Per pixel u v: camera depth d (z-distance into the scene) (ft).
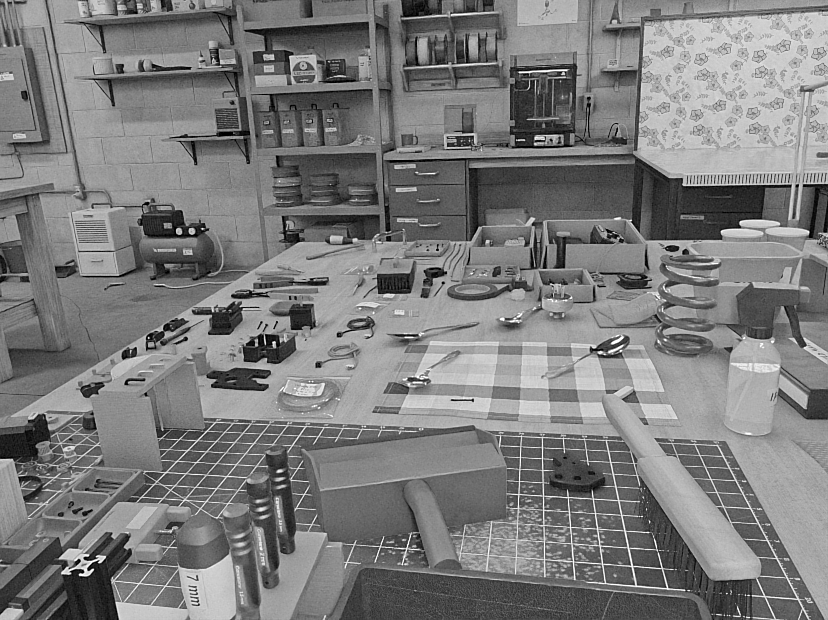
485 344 3.702
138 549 1.981
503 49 14.180
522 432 2.694
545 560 1.939
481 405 2.960
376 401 3.057
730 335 3.695
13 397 9.460
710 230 12.462
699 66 11.441
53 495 2.381
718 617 1.699
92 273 16.419
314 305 4.593
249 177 16.026
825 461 2.403
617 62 13.555
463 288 4.816
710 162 9.491
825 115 11.293
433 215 13.294
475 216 14.633
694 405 2.884
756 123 11.537
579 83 14.111
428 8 13.544
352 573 1.493
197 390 2.782
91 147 16.503
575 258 5.076
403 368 3.414
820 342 3.166
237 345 3.868
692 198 12.345
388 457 2.161
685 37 11.348
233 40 15.099
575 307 4.307
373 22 13.073
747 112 11.512
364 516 2.043
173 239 15.613
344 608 1.395
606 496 2.237
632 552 1.957
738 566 1.599
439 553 1.623
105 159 16.548
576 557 1.946
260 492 1.424
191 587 1.151
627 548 1.975
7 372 10.106
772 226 5.589
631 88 13.966
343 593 1.433
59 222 17.299
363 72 13.619
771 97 11.370
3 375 10.029
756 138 11.608
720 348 3.514
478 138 14.760
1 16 15.643
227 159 15.983
